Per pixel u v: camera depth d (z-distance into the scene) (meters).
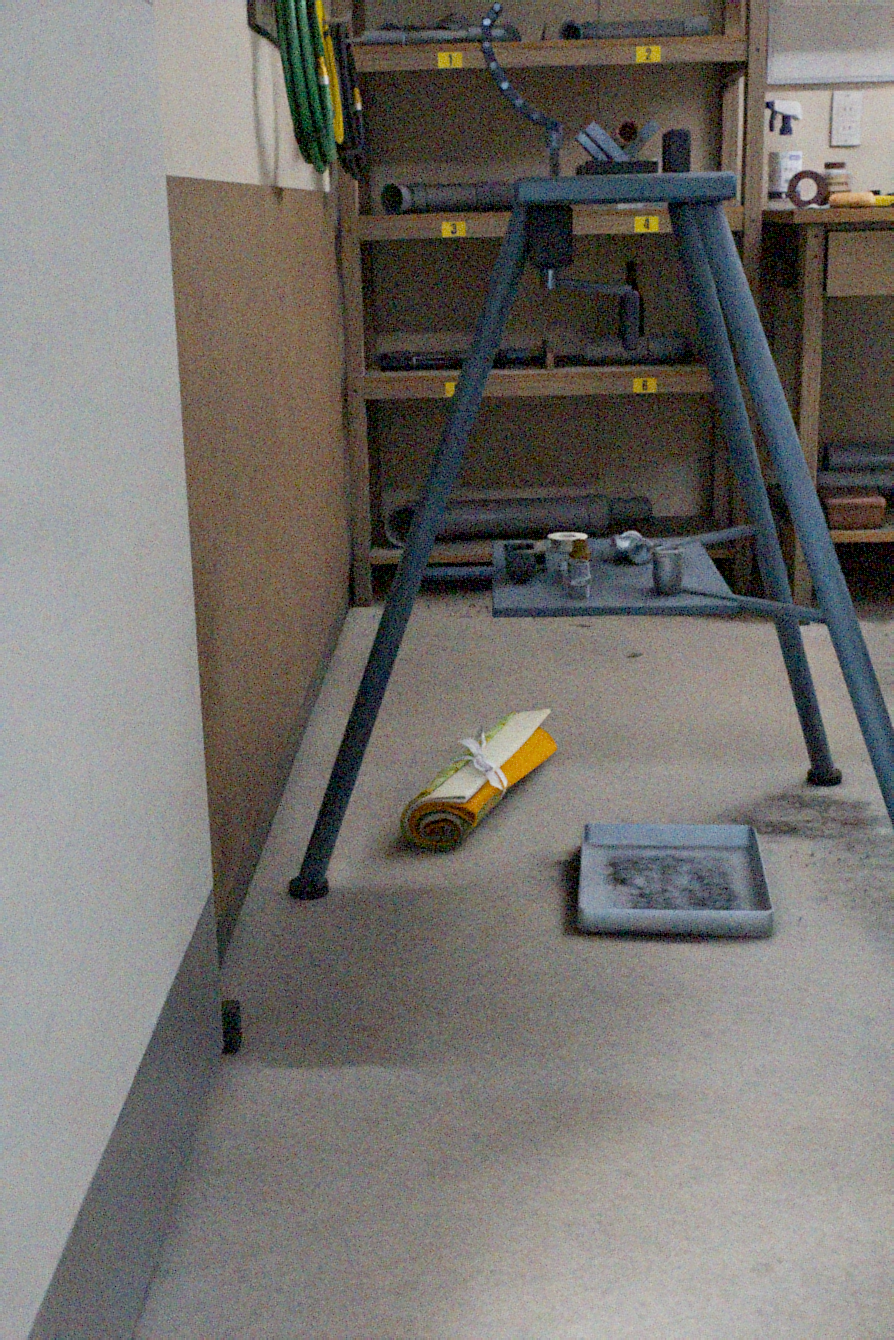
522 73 3.890
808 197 3.947
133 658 1.368
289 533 2.708
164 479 1.506
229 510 2.102
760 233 3.543
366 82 3.881
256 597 2.327
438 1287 1.395
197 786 1.648
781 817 2.439
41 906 1.084
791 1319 1.343
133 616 1.370
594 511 3.879
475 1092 1.701
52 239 1.135
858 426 4.095
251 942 2.065
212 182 2.010
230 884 2.068
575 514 3.883
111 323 1.306
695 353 4.016
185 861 1.580
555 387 3.652
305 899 2.187
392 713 2.992
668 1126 1.629
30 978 1.056
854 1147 1.585
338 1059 1.774
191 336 1.855
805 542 1.797
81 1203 1.175
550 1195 1.520
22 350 1.059
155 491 1.466
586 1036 1.810
